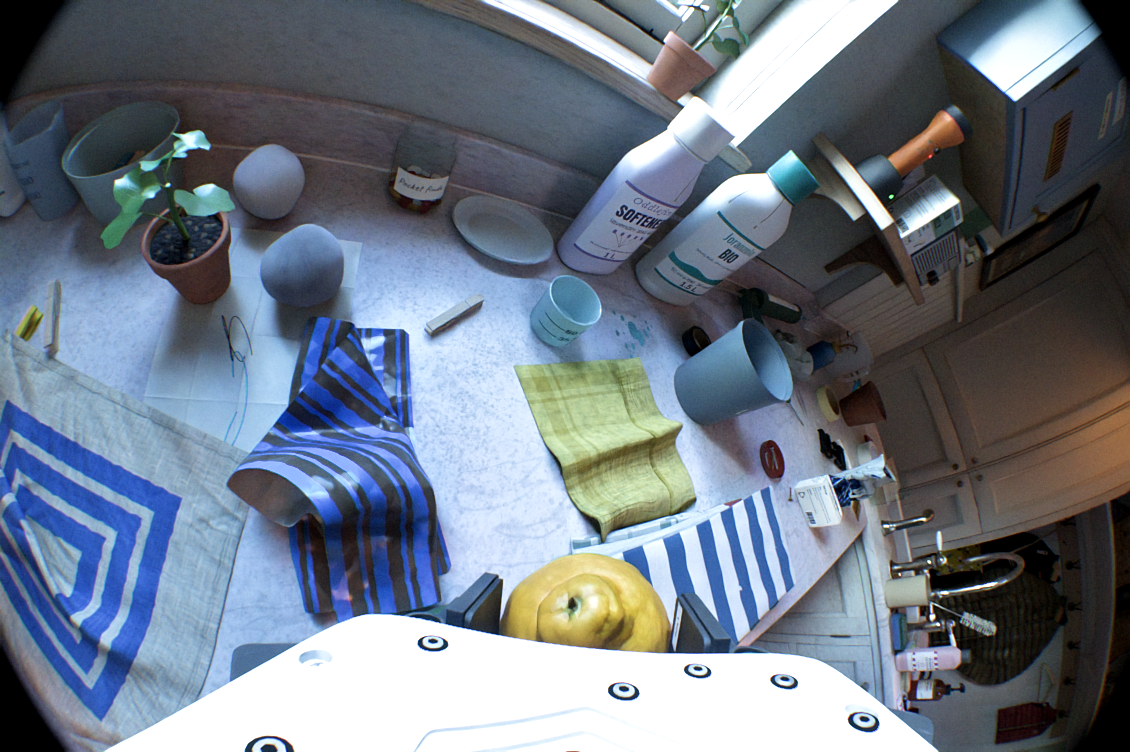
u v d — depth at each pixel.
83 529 0.100
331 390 0.229
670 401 0.459
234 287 0.229
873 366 1.583
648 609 0.108
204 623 0.134
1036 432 0.830
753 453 0.520
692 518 0.374
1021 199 0.312
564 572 0.118
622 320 0.474
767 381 0.451
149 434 0.156
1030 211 0.337
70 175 0.097
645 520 0.355
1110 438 0.494
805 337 0.909
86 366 0.133
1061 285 0.716
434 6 0.210
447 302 0.343
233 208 0.168
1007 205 0.333
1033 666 0.688
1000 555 0.552
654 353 0.482
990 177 0.339
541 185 0.444
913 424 1.383
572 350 0.404
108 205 0.142
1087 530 0.673
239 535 0.173
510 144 0.398
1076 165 0.207
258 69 0.215
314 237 0.220
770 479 0.520
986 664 0.940
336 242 0.237
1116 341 0.481
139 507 0.135
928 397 1.316
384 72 0.273
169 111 0.169
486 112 0.349
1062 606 0.669
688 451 0.439
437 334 0.323
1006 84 0.163
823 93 0.343
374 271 0.311
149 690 0.086
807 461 0.621
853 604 0.713
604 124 0.390
